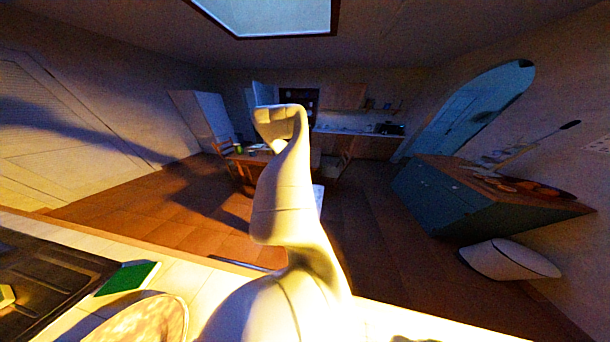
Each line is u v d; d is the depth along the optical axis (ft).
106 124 5.248
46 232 1.570
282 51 5.677
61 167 4.529
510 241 2.956
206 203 5.045
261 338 0.179
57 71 4.128
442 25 3.552
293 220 0.313
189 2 3.020
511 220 2.867
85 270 1.236
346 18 3.422
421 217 4.264
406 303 2.638
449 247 3.759
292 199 0.350
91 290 1.105
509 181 3.100
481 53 4.695
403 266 3.260
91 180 5.177
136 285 1.095
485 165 3.993
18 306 1.015
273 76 8.697
